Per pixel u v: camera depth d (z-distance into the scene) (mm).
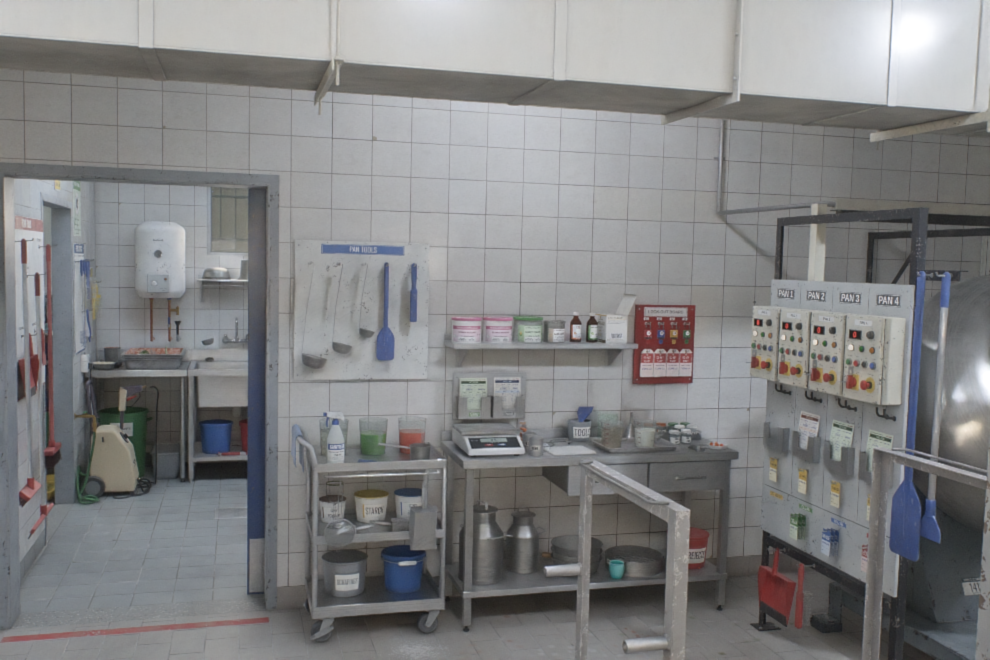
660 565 4910
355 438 4850
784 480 4496
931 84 3264
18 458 5047
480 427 4753
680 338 5267
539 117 4972
